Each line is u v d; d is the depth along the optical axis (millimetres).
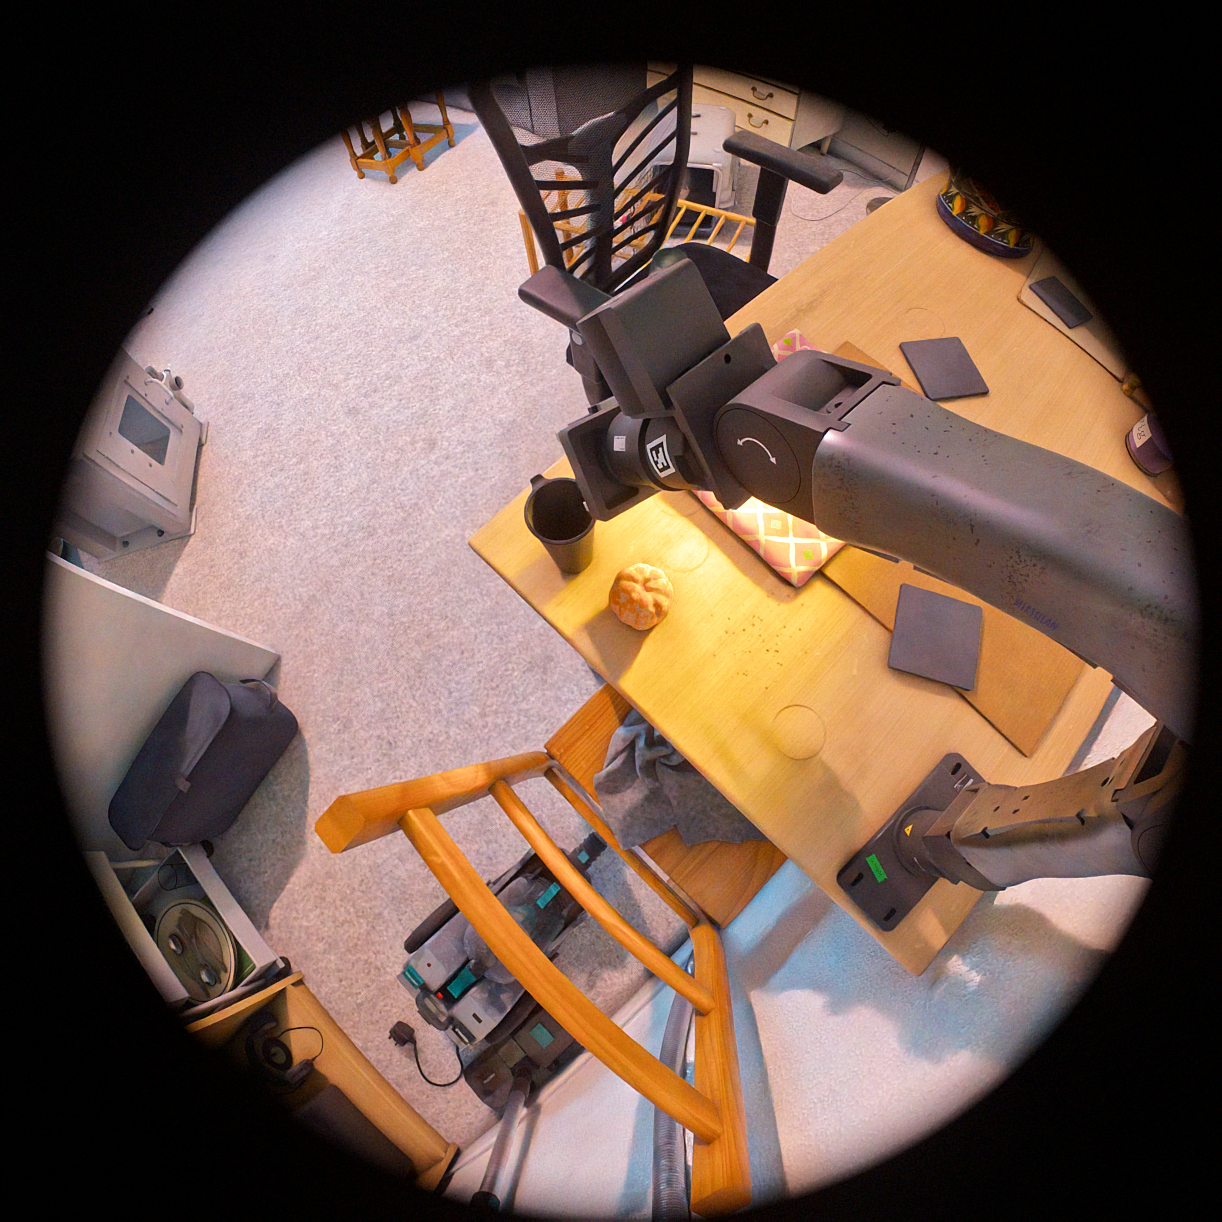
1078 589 143
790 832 495
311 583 1385
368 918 1160
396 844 1204
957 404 619
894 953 463
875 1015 491
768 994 702
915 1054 402
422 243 1730
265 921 1158
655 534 580
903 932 467
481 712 1281
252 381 1588
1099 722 535
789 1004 639
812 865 487
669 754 769
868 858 476
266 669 1303
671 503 590
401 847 1202
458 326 1607
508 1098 921
